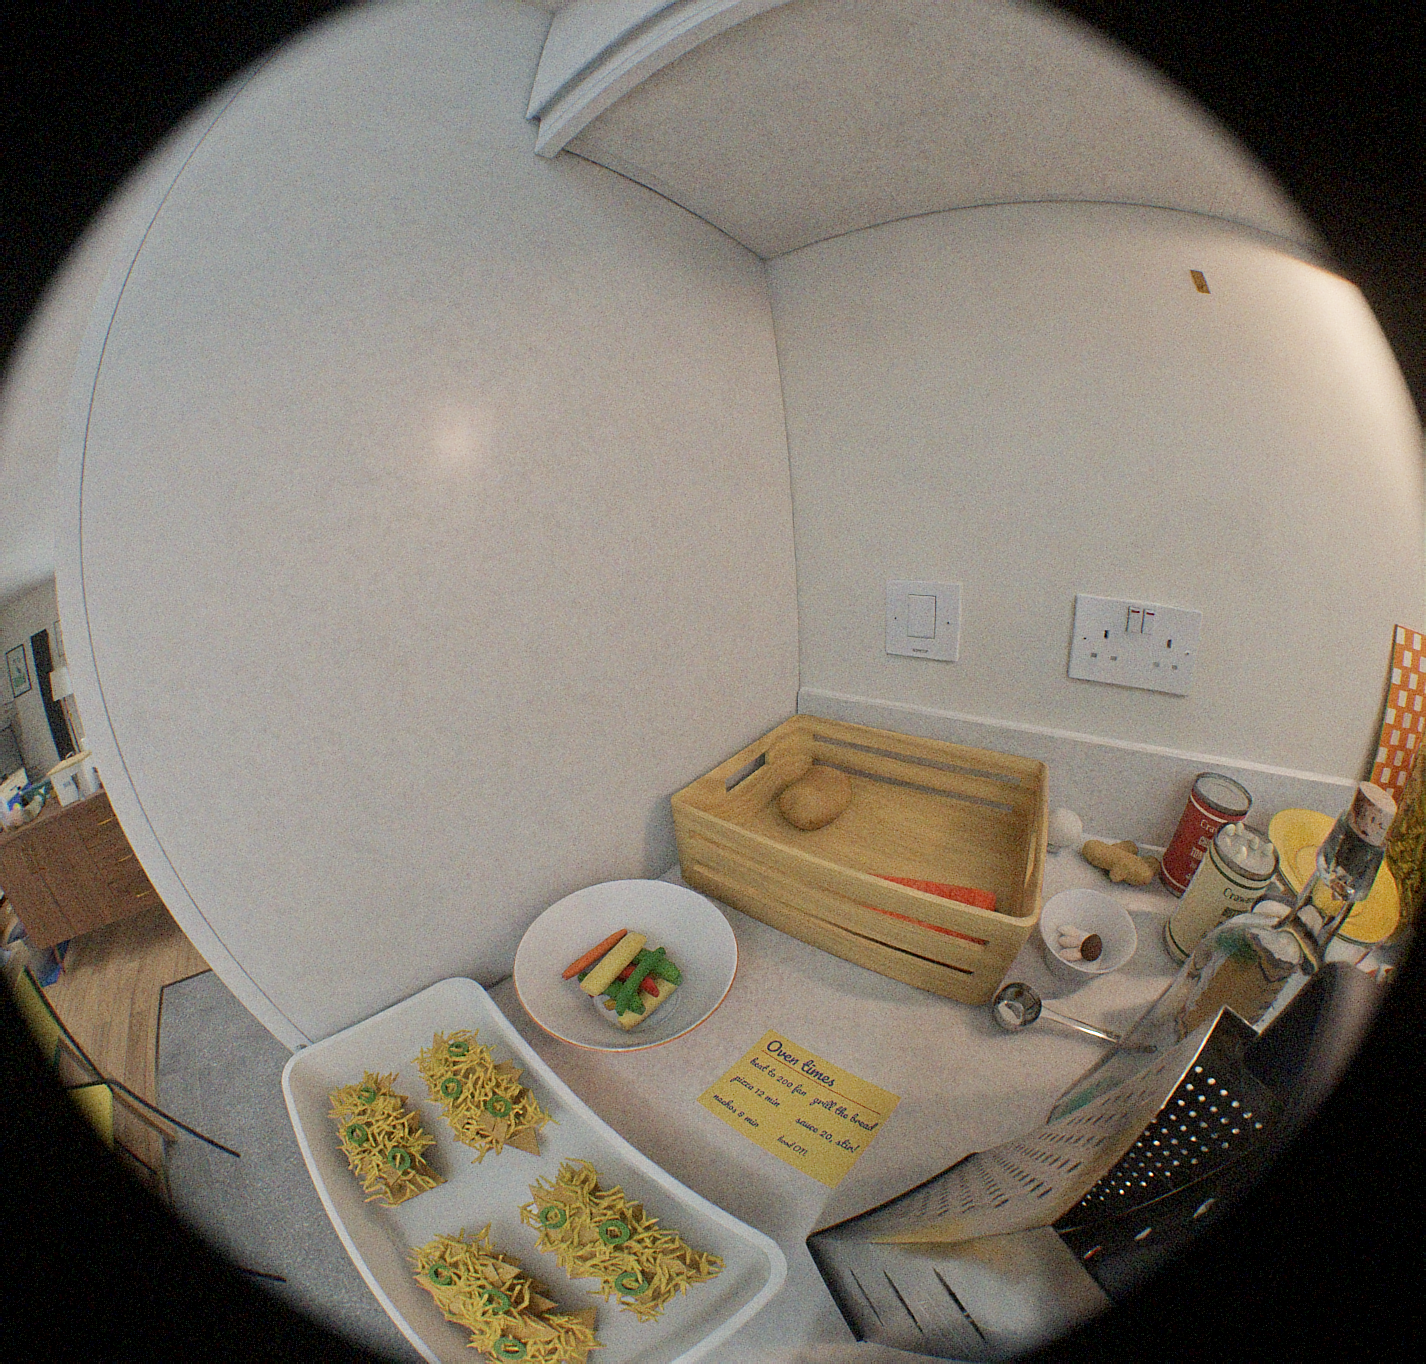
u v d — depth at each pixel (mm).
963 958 206
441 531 215
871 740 461
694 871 366
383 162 86
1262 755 173
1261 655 170
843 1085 175
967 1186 55
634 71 84
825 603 510
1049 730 360
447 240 154
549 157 166
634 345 290
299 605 159
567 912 284
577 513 285
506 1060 196
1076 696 334
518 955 232
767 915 318
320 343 127
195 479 97
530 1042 216
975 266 254
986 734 403
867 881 245
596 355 267
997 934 188
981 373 306
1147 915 206
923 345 333
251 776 141
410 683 214
